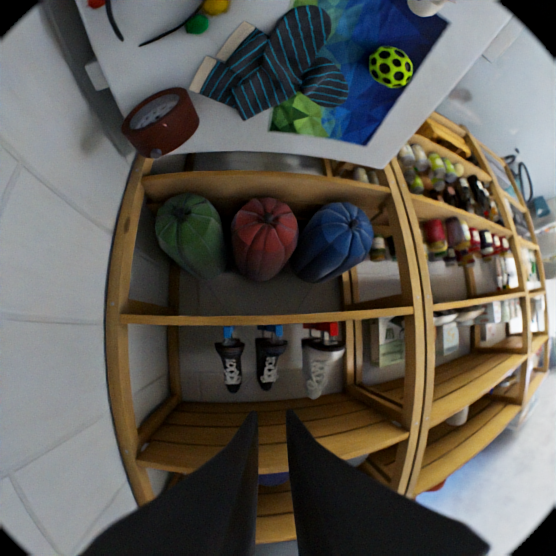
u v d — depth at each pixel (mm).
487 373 541
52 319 211
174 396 667
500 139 719
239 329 815
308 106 272
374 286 919
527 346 515
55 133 160
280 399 779
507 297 522
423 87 185
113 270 375
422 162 625
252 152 983
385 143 337
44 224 189
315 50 165
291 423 63
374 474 479
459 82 500
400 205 494
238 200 560
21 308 150
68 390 218
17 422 96
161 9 83
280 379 795
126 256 397
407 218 499
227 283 843
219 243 549
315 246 541
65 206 230
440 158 649
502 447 528
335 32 135
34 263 176
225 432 497
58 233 223
